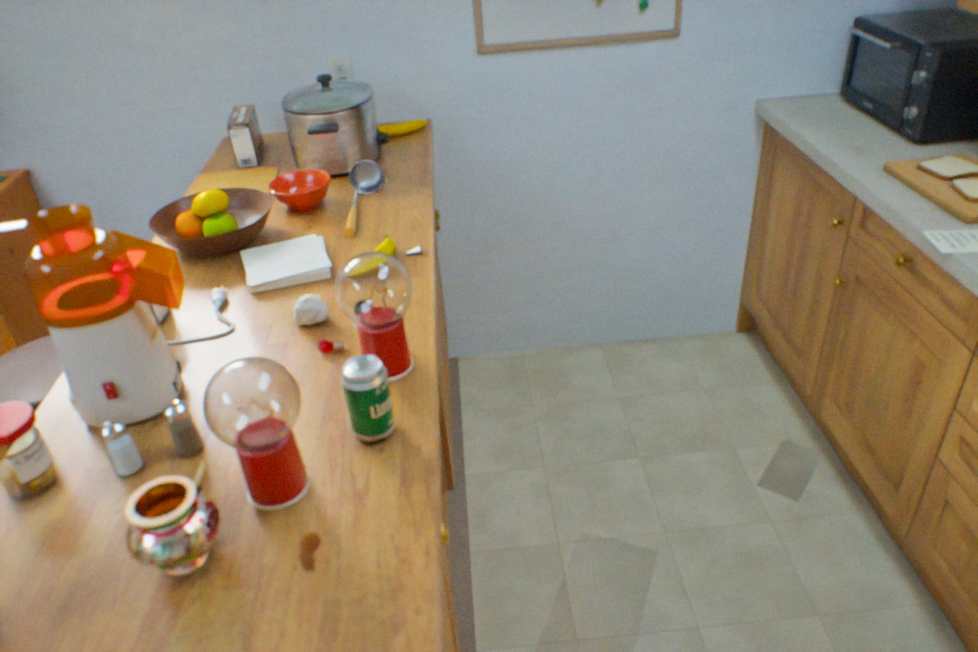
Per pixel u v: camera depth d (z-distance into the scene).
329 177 1.801
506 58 2.261
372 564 0.905
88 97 2.233
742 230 2.651
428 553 0.914
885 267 1.810
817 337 2.203
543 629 1.863
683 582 1.951
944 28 2.009
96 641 0.839
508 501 2.228
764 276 2.558
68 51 2.158
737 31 2.268
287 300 1.450
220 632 0.839
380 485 1.016
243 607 0.865
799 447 2.339
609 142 2.433
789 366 2.420
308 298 1.348
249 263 1.537
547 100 2.342
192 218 1.633
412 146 2.137
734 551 2.023
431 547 0.921
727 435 2.405
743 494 2.192
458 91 2.306
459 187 2.481
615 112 2.379
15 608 0.884
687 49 2.287
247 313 1.419
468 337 2.818
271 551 0.932
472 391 2.681
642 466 2.314
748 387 2.601
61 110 2.248
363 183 1.885
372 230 1.689
